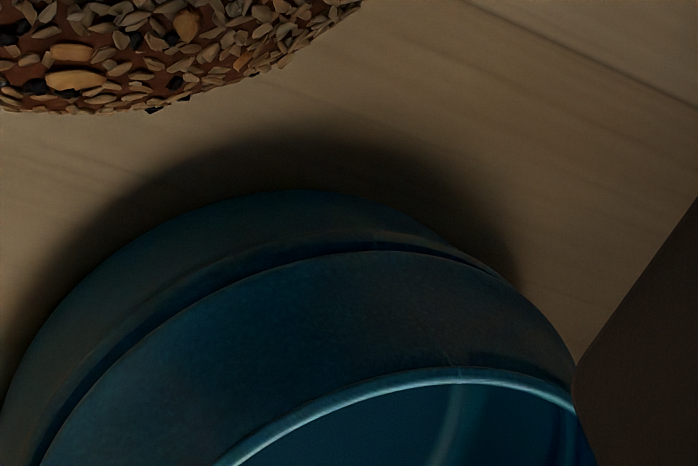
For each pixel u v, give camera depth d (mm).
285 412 194
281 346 201
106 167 225
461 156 253
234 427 194
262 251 214
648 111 267
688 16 261
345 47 234
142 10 153
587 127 262
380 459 275
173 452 196
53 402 211
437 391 273
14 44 151
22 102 166
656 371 120
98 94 167
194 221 226
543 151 261
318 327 204
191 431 196
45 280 229
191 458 194
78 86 161
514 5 244
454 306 215
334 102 237
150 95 170
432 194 254
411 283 214
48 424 210
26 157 218
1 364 232
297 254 215
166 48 158
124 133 224
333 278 210
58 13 152
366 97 240
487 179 258
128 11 153
